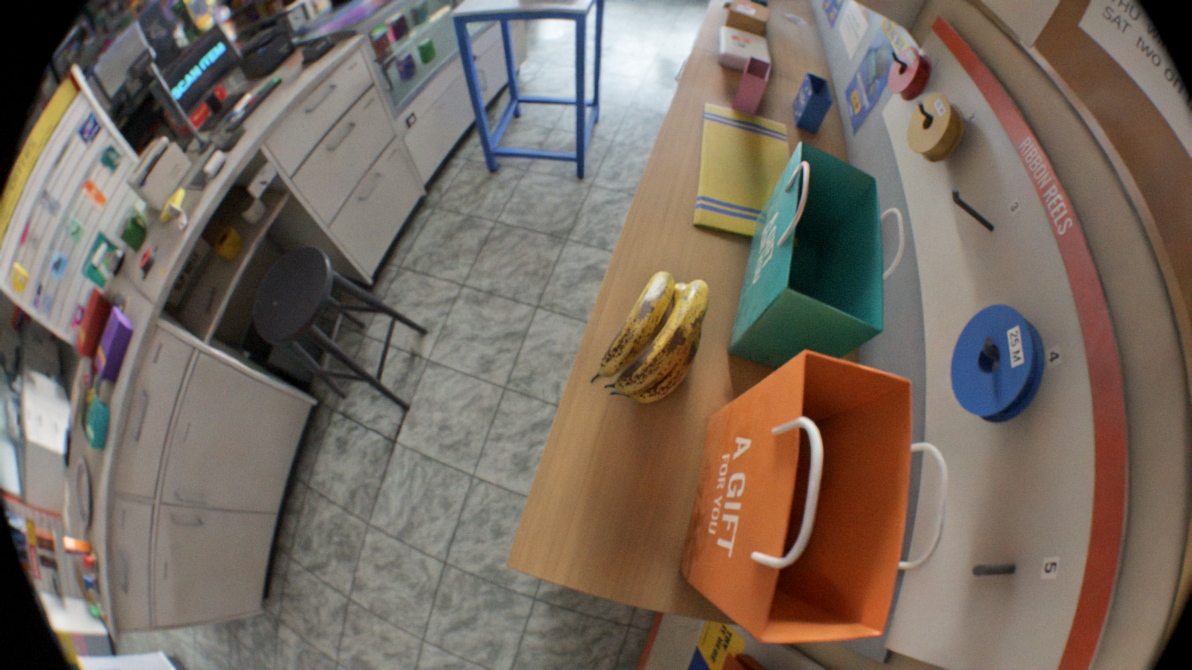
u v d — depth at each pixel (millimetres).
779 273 378
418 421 1328
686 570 386
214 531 709
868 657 262
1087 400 124
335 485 1211
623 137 1876
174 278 513
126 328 408
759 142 669
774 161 652
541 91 2006
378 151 1178
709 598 294
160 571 432
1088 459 111
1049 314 177
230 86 2370
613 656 1079
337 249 1177
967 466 244
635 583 408
